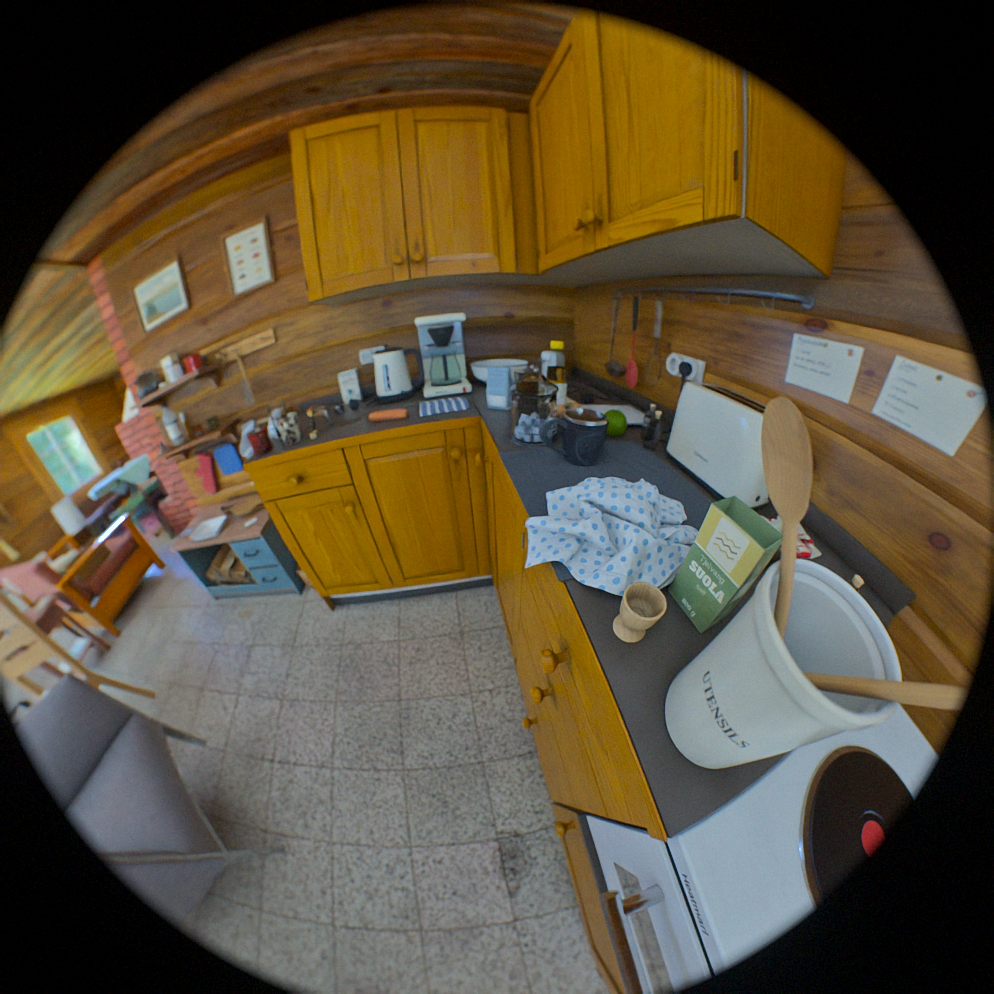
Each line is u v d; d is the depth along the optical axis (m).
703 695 0.151
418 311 1.103
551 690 0.465
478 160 0.518
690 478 0.529
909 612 0.145
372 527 1.058
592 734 0.283
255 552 1.211
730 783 0.127
